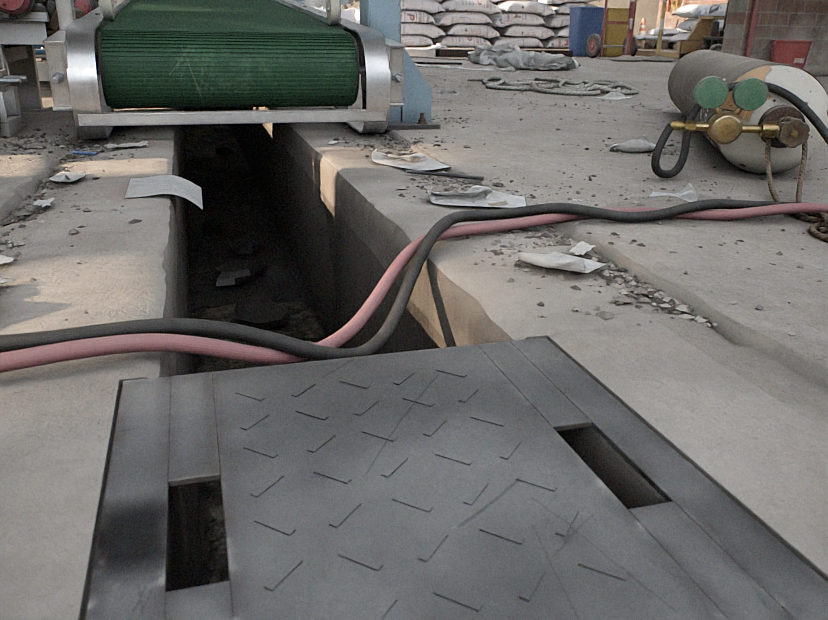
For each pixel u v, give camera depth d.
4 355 0.635
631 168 1.669
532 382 0.659
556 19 10.987
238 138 4.777
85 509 0.474
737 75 1.626
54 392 0.626
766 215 1.208
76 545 0.441
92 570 0.432
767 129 1.439
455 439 0.566
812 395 0.669
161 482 0.506
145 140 1.941
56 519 0.464
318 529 0.462
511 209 1.160
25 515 0.468
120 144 1.831
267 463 0.530
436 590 0.413
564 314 0.826
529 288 0.892
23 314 0.800
